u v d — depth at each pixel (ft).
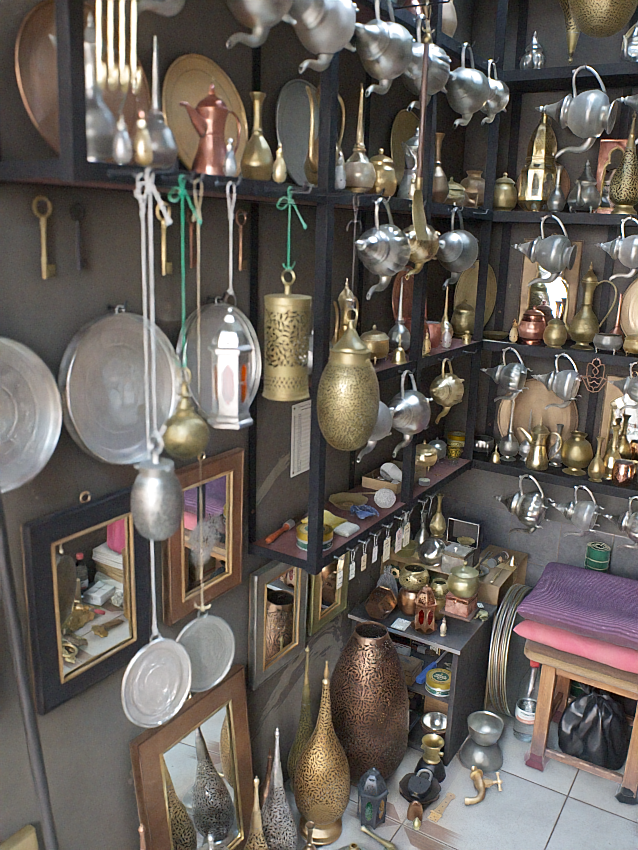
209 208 5.292
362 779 7.075
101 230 4.493
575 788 7.656
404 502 7.488
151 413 4.975
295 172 5.928
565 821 7.200
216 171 4.576
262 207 5.815
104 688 5.145
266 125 5.689
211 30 5.005
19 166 3.606
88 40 3.680
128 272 4.736
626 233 8.236
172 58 4.746
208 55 5.022
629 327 8.294
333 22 4.589
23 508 4.326
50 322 4.283
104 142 3.782
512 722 8.733
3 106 3.795
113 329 4.672
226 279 5.583
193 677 4.796
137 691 4.361
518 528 8.756
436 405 9.566
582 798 7.513
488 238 8.341
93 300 4.530
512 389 8.336
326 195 5.107
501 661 8.214
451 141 8.682
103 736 5.208
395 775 7.809
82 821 5.149
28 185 4.006
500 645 8.257
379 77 5.506
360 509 7.092
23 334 4.139
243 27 5.276
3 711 4.416
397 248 5.786
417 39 5.890
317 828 6.885
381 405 6.173
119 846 5.538
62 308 4.340
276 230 6.021
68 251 4.309
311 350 5.871
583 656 7.326
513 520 9.667
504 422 9.349
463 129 8.928
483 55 8.688
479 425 9.666
